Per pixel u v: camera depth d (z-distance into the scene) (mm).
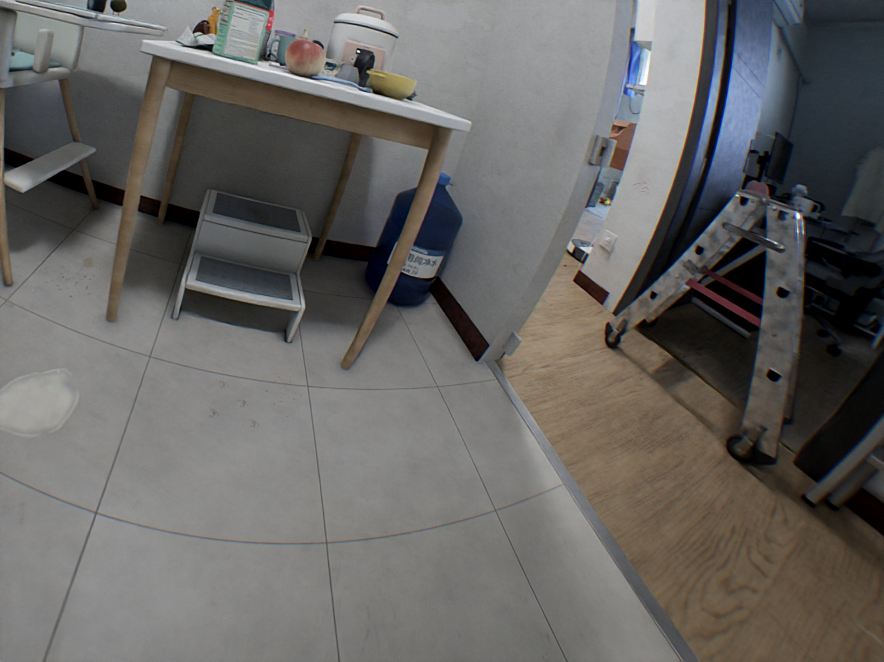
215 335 768
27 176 815
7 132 1336
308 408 566
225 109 1253
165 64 656
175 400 545
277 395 599
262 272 894
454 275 993
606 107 591
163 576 167
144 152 674
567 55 740
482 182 1021
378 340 812
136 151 673
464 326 819
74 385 512
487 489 274
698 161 608
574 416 374
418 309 969
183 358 669
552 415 409
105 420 452
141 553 200
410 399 582
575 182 619
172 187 1300
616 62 577
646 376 376
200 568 188
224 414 530
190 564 194
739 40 493
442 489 308
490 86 1106
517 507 205
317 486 362
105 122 1293
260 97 667
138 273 947
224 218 928
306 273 1132
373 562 185
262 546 235
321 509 309
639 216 843
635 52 2598
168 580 161
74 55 1083
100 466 349
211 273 845
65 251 941
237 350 728
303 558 209
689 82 695
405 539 217
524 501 212
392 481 355
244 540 246
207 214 930
